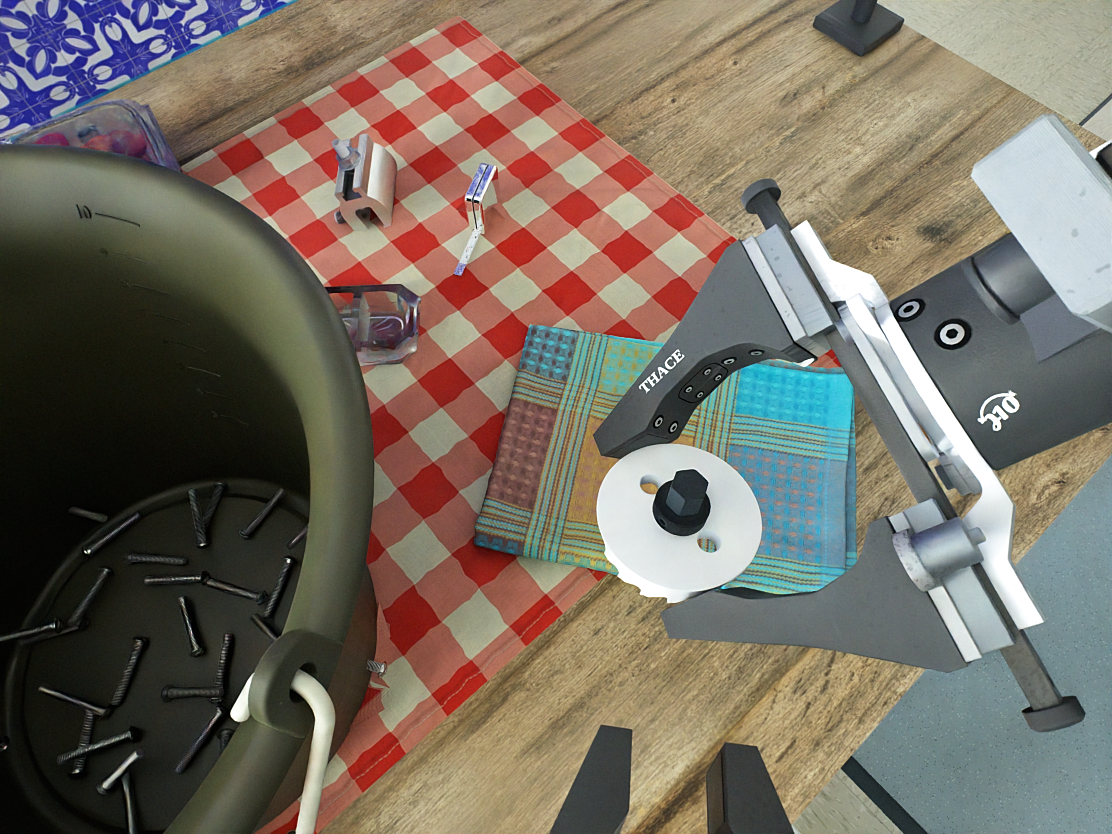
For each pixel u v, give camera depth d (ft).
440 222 1.870
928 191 1.906
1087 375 0.547
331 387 0.757
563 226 1.860
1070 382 0.552
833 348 0.719
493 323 1.723
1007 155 0.433
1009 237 0.470
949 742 3.718
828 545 1.399
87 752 1.249
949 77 2.110
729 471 0.841
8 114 1.979
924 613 0.612
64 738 1.294
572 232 1.850
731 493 0.823
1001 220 1.858
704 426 1.555
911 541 0.601
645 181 1.929
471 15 2.264
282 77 2.139
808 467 1.492
